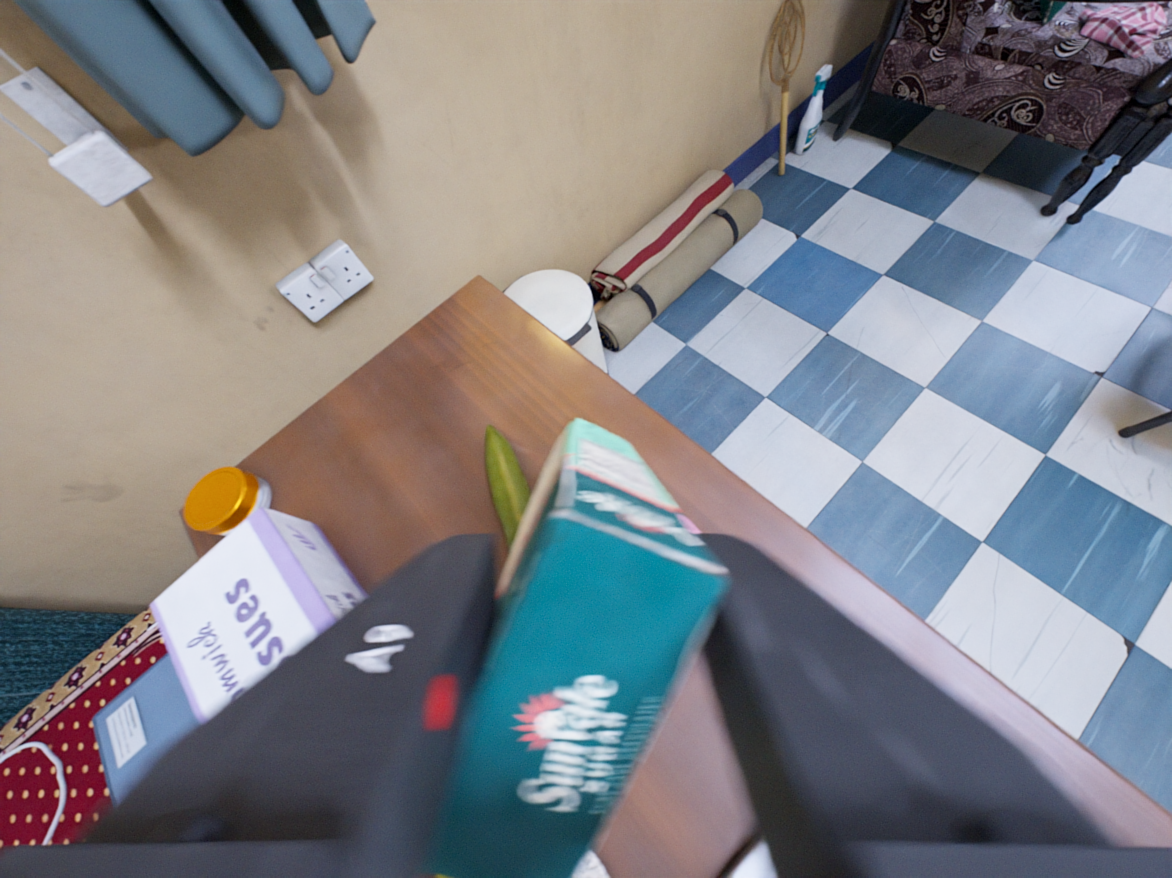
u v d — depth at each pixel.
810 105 1.540
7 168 0.510
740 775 0.075
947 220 1.419
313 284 0.799
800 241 1.481
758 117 1.498
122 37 0.401
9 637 0.712
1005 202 1.413
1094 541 0.965
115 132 0.550
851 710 0.063
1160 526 0.956
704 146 1.391
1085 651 0.884
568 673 0.088
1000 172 1.471
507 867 0.095
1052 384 1.131
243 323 0.785
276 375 0.885
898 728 0.061
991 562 0.980
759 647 0.075
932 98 1.357
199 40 0.410
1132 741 0.815
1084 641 0.891
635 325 1.329
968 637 0.926
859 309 1.325
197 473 0.894
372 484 0.462
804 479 1.129
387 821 0.053
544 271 1.089
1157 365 1.109
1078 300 1.222
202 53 0.420
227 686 0.323
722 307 1.412
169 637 0.347
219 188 0.651
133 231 0.615
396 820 0.056
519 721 0.089
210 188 0.644
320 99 0.669
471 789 0.091
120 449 0.770
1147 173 1.372
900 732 0.060
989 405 1.134
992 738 0.059
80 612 0.794
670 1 0.986
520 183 1.006
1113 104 1.106
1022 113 1.235
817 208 1.534
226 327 0.770
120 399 0.725
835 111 1.748
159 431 0.797
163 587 1.002
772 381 1.267
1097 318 1.190
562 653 0.087
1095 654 0.879
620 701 0.089
